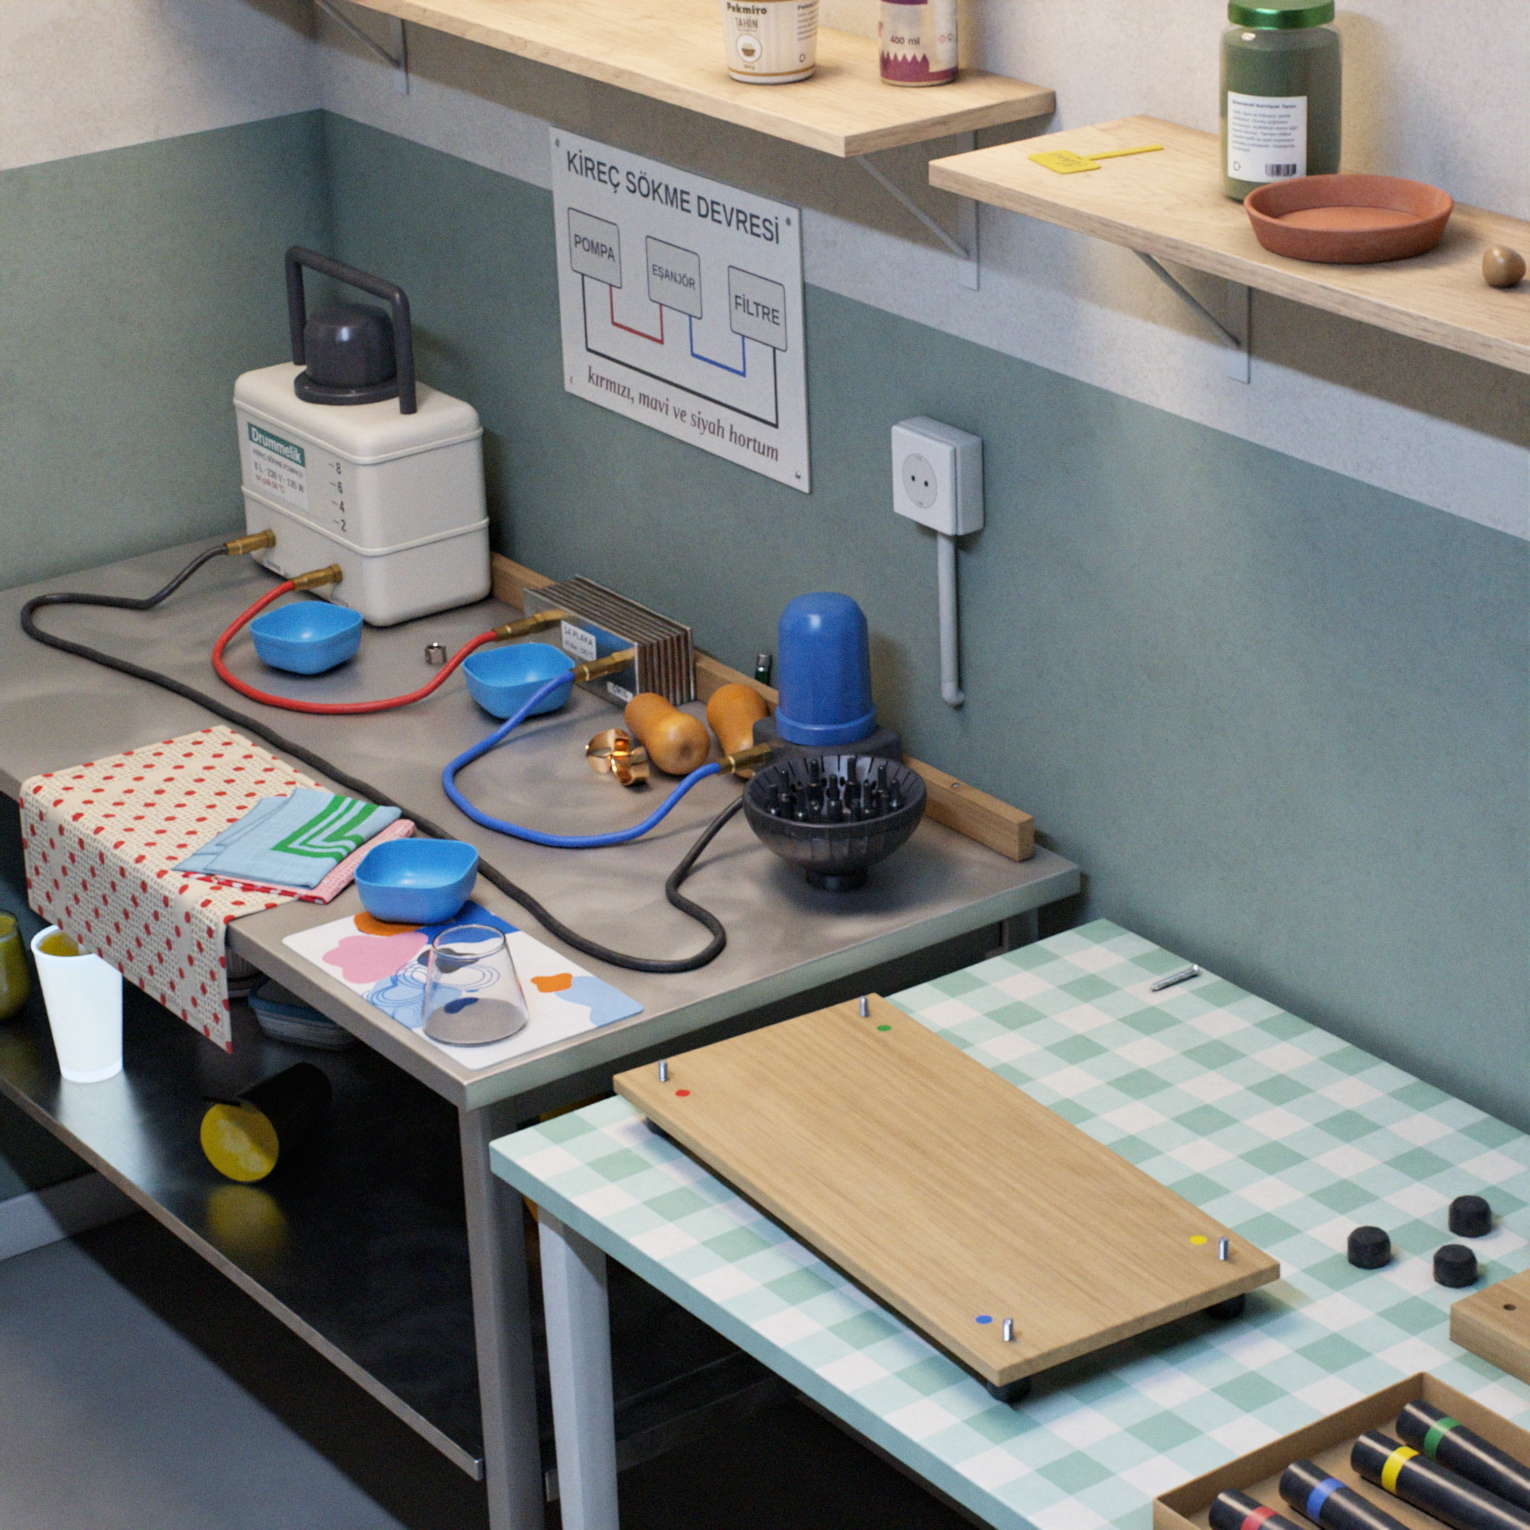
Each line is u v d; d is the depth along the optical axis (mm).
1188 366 3314
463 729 3913
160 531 4426
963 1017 3402
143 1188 3897
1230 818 3420
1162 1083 3283
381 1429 4216
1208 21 3188
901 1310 2904
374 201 4354
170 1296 4478
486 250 4188
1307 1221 3070
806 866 3513
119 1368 4342
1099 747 3544
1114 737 3523
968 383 3566
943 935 3506
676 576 4045
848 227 3654
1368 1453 2722
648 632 3935
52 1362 4357
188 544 4423
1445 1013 3257
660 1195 3135
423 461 4126
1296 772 3333
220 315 4395
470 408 4155
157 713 3973
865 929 3474
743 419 3866
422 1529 4044
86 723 3955
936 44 3370
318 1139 3979
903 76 3379
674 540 4031
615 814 3715
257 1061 4137
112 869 3682
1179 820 3478
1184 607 3398
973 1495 2762
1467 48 2964
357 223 4397
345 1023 3382
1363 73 3060
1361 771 3266
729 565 3960
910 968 3542
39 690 4038
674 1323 3639
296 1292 3708
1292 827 3355
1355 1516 2649
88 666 4095
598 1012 3337
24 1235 4568
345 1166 3927
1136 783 3514
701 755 3778
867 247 3638
